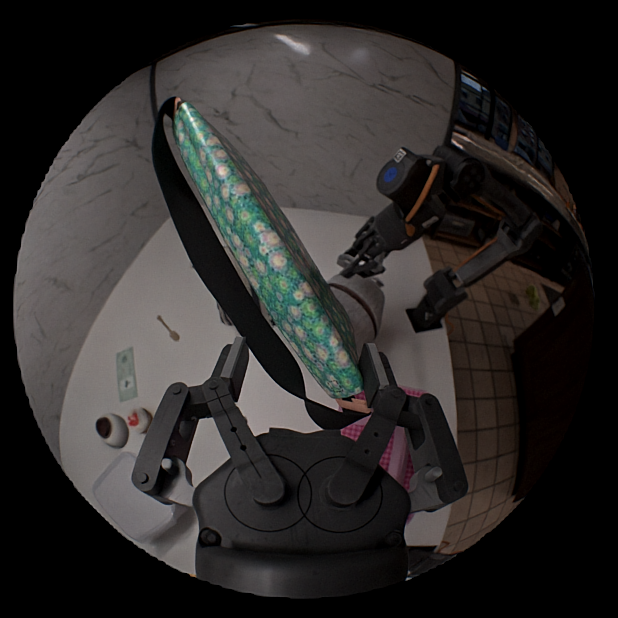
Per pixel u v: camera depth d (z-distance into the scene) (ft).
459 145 4.400
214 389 0.335
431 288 1.670
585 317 1.572
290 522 0.181
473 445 3.126
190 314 2.003
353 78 1.525
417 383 1.660
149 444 0.234
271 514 0.188
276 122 2.081
